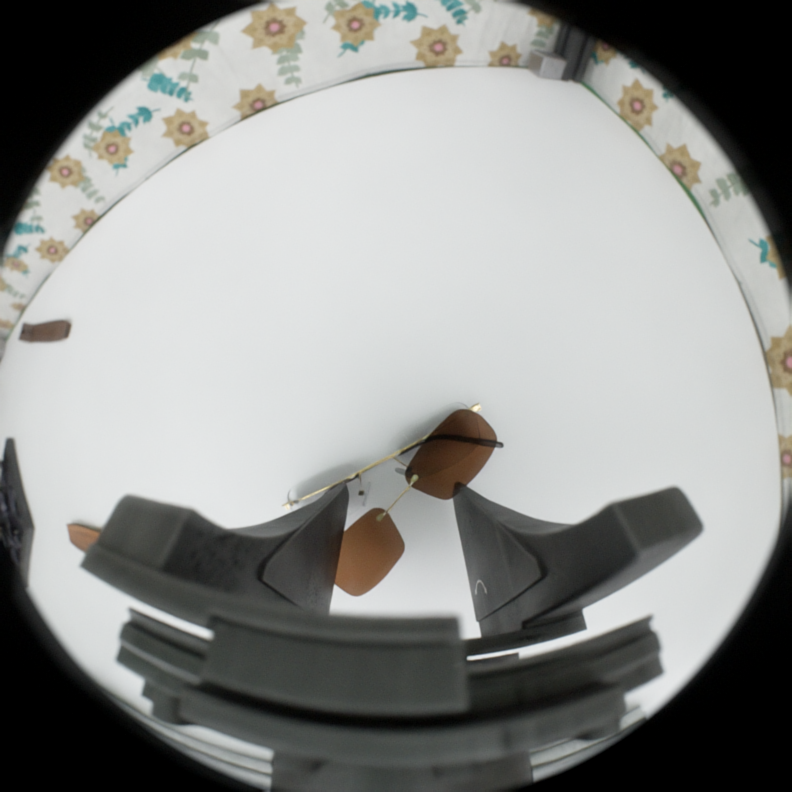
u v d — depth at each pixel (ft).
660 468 0.462
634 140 0.579
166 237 0.705
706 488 0.431
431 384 0.545
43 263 0.787
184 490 0.575
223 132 0.779
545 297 0.543
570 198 0.568
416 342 0.559
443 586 0.490
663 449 0.467
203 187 0.720
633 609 0.418
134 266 0.712
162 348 0.636
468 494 0.378
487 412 0.527
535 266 0.554
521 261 0.558
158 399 0.616
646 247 0.528
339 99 0.721
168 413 0.607
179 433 0.595
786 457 0.347
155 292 0.671
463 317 0.556
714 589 0.370
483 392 0.533
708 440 0.447
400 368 0.556
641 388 0.492
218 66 0.492
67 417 0.679
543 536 0.174
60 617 0.588
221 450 0.576
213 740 0.448
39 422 0.720
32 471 0.701
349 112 0.697
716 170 0.369
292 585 0.220
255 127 0.749
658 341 0.498
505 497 0.502
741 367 0.447
